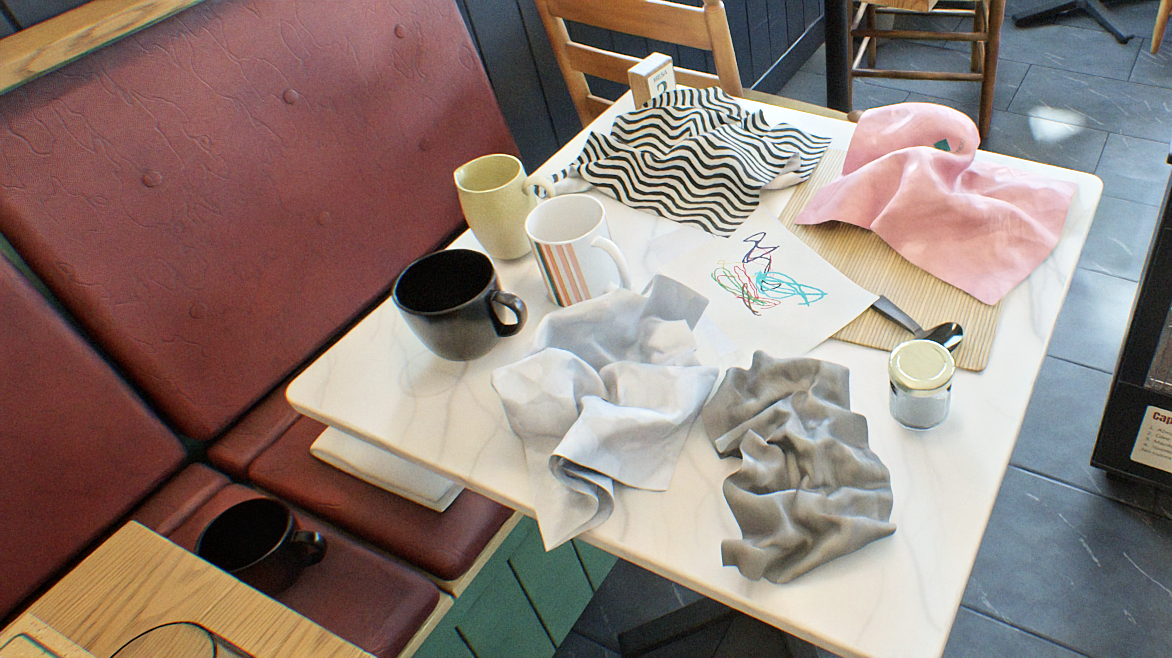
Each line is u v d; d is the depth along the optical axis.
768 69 2.586
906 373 0.749
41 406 0.957
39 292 0.948
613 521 0.725
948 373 0.746
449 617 1.053
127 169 0.997
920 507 0.724
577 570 1.319
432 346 0.828
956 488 0.736
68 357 0.973
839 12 1.922
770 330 0.879
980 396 0.810
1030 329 0.871
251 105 1.111
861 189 0.983
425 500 1.065
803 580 0.679
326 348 1.283
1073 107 2.547
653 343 0.849
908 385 0.739
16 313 0.924
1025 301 0.902
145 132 1.007
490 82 1.563
